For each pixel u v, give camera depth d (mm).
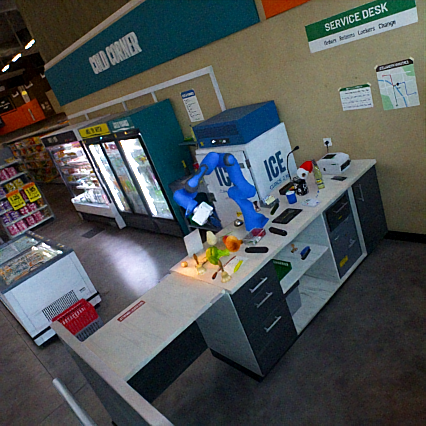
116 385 1713
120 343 2372
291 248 3454
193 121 5272
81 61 6582
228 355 3059
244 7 3750
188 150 5598
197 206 2621
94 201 8025
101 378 1930
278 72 3887
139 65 5454
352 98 3463
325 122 3792
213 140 4116
